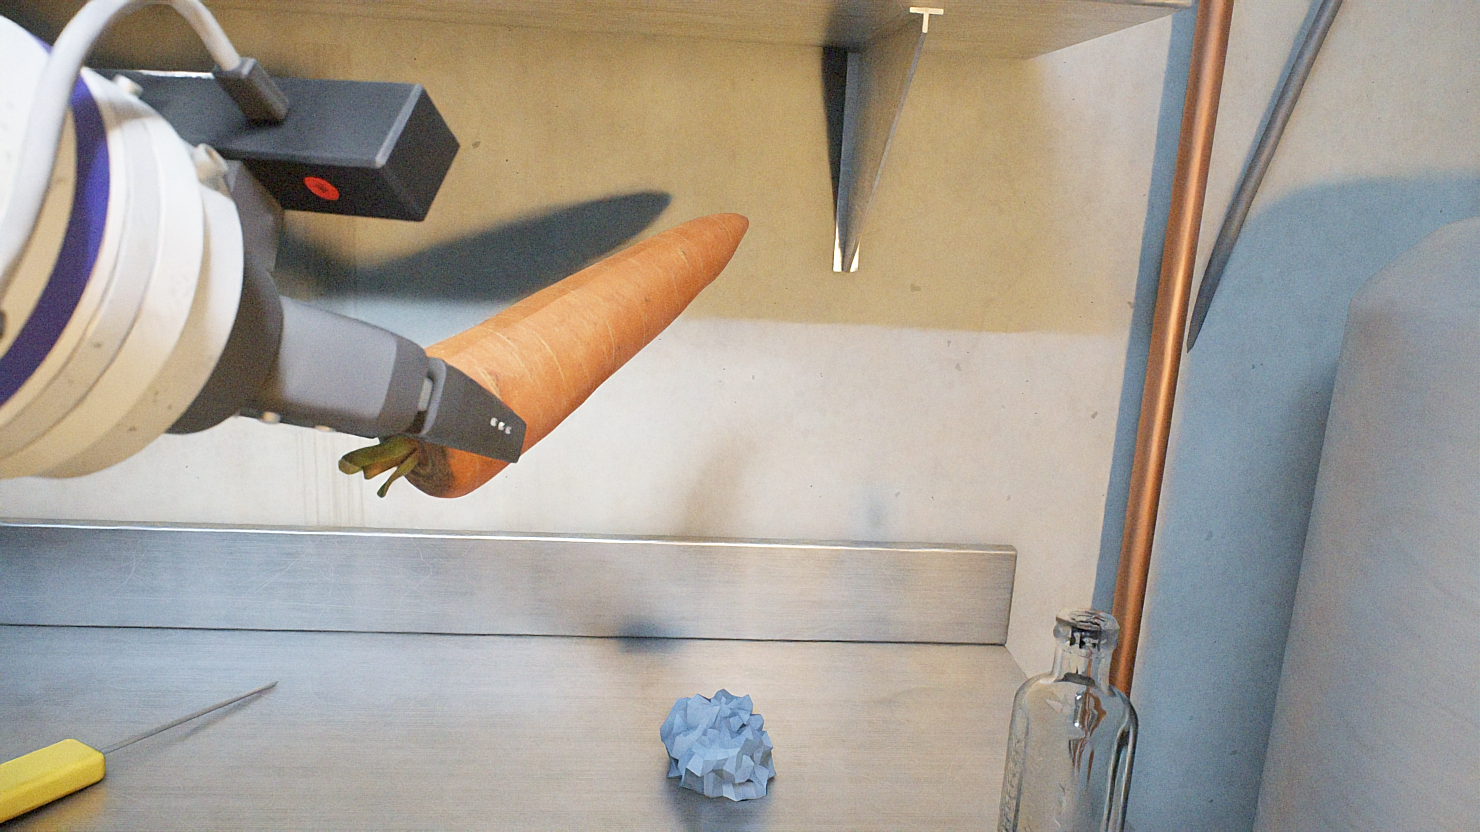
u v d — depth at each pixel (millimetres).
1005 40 639
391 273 735
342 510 772
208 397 279
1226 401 800
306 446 760
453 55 705
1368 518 565
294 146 282
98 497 758
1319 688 606
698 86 721
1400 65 750
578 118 720
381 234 729
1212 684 855
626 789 602
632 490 784
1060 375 786
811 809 593
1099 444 801
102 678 694
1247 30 737
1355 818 565
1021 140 744
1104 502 812
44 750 576
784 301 759
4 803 534
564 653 766
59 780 558
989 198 752
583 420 769
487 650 764
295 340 295
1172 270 724
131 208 220
